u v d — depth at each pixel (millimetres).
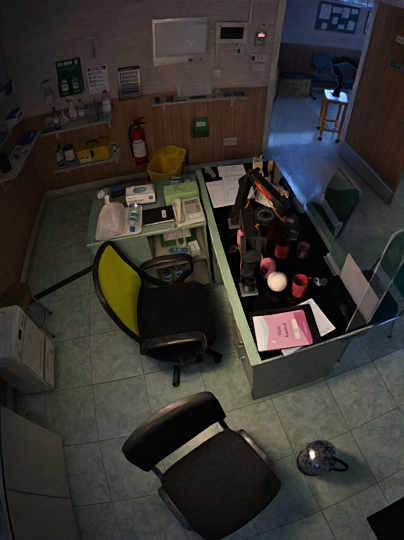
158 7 2034
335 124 4716
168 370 1894
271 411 1861
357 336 1643
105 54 2098
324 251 1899
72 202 2757
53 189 2686
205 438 1645
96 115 2278
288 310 1556
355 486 1593
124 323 1357
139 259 1889
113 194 1908
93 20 1821
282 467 1617
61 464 1172
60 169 2399
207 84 2777
